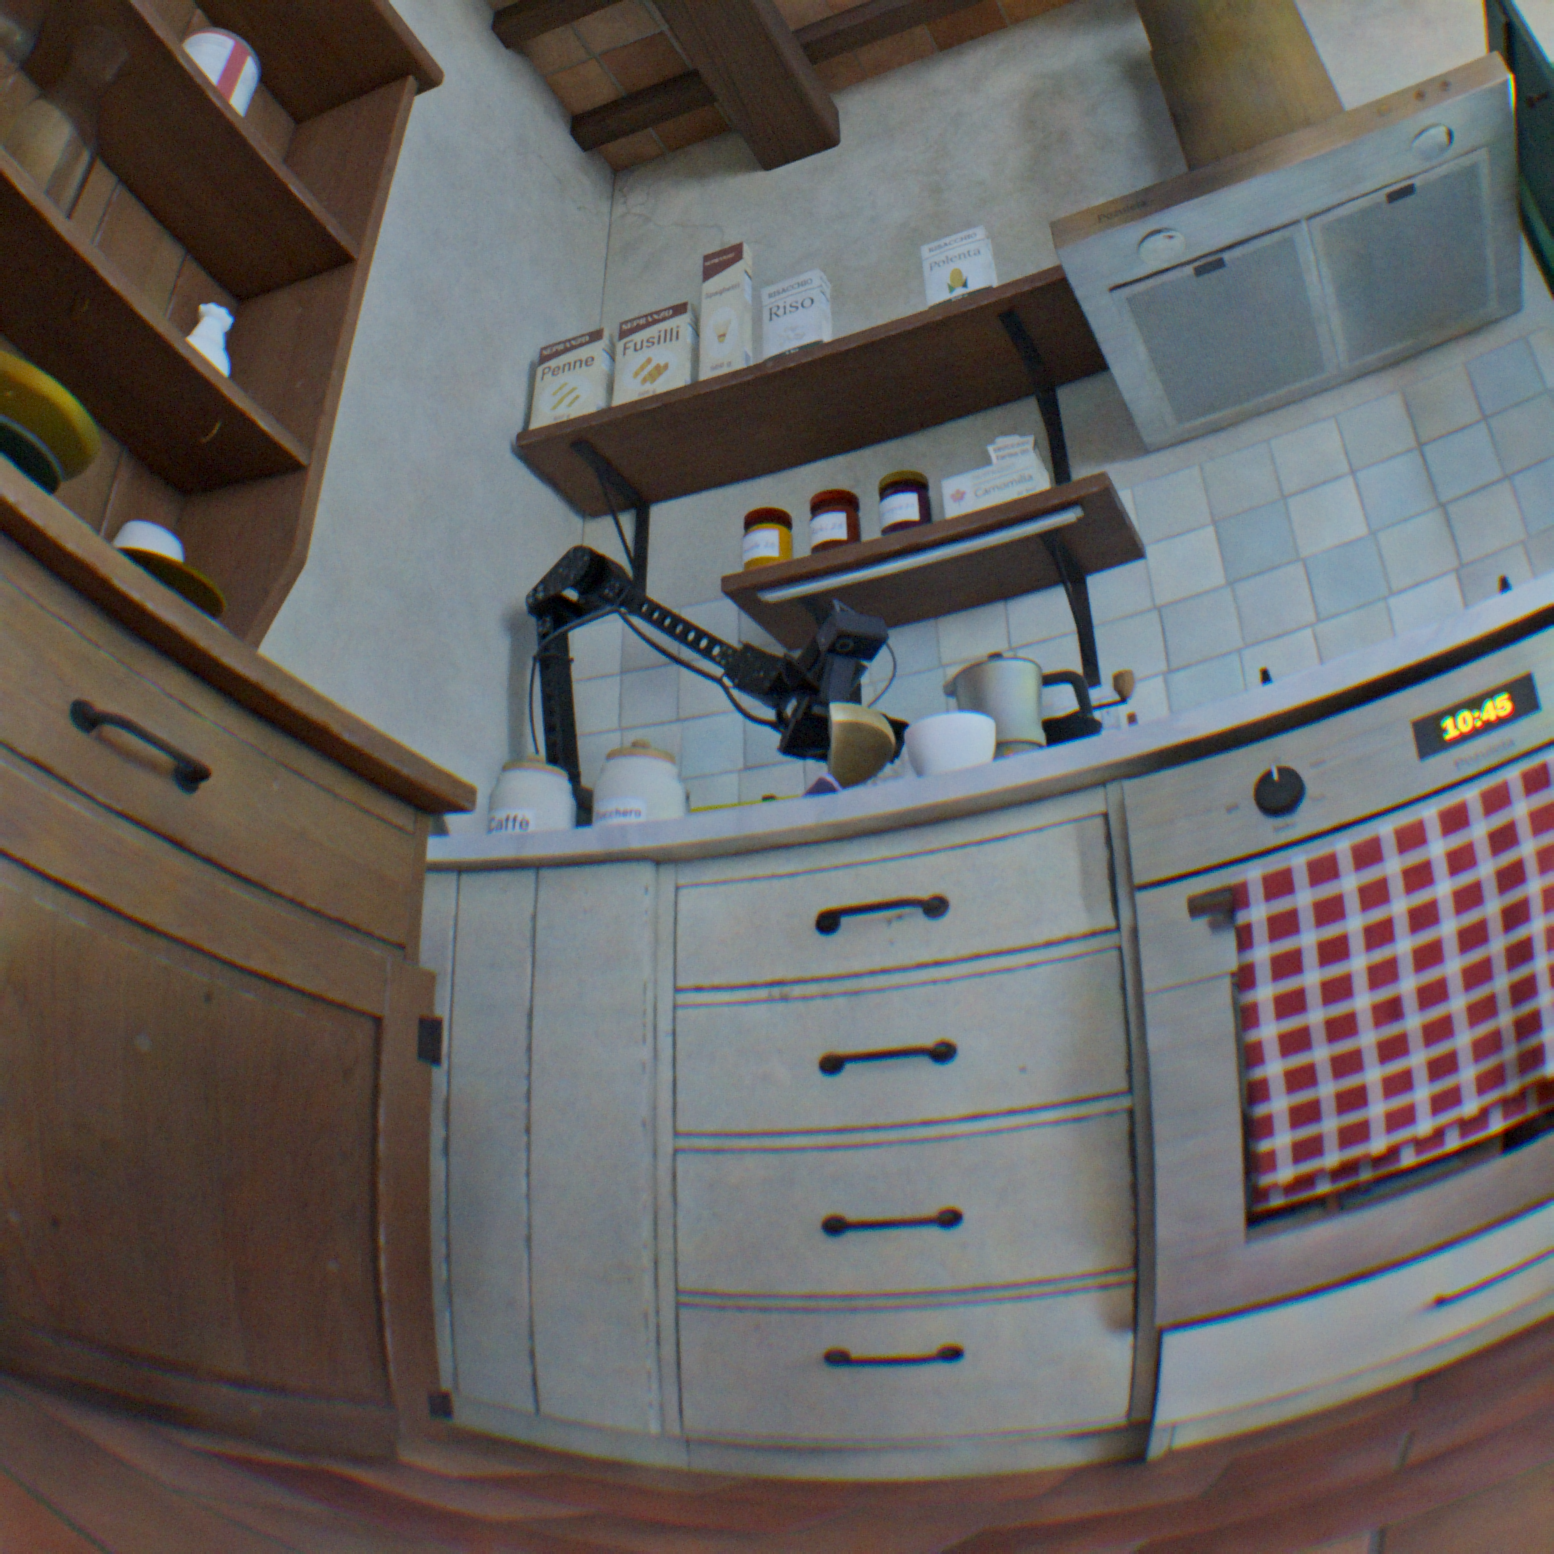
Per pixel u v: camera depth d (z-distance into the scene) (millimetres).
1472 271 1637
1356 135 1489
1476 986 620
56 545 731
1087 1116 773
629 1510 305
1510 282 1666
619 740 1887
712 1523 277
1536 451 1540
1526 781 725
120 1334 288
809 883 1044
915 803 1025
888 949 963
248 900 739
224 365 1330
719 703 1869
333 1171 627
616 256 2725
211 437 1309
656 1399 582
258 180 1484
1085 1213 677
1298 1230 549
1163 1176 656
